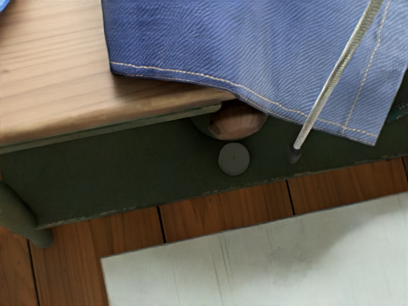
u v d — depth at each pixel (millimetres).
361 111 577
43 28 573
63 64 568
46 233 1270
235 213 1357
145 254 684
